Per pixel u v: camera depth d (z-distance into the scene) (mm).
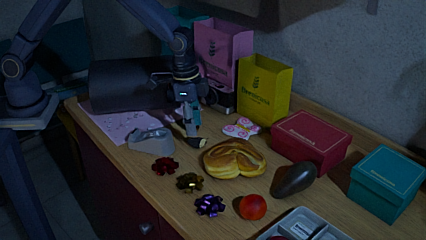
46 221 1227
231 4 1181
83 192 2060
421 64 746
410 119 815
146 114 1097
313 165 790
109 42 2085
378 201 718
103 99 1010
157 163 864
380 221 721
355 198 771
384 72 835
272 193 809
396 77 812
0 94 2013
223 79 1094
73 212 1917
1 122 892
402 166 743
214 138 993
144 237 1037
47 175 2175
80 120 1072
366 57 862
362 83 898
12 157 1011
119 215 1177
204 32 1089
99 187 1261
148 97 1030
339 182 835
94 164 1198
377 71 850
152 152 928
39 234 1184
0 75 1984
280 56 1094
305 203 780
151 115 1093
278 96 976
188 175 823
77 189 2079
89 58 2357
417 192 790
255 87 1003
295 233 701
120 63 1030
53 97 1003
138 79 1012
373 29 818
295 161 894
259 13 1098
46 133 2443
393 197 677
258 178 854
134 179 851
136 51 1841
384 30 795
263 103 999
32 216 1137
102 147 973
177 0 1410
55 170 2221
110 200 1199
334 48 930
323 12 916
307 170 775
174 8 1272
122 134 1006
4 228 1762
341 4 864
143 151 937
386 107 862
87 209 1943
